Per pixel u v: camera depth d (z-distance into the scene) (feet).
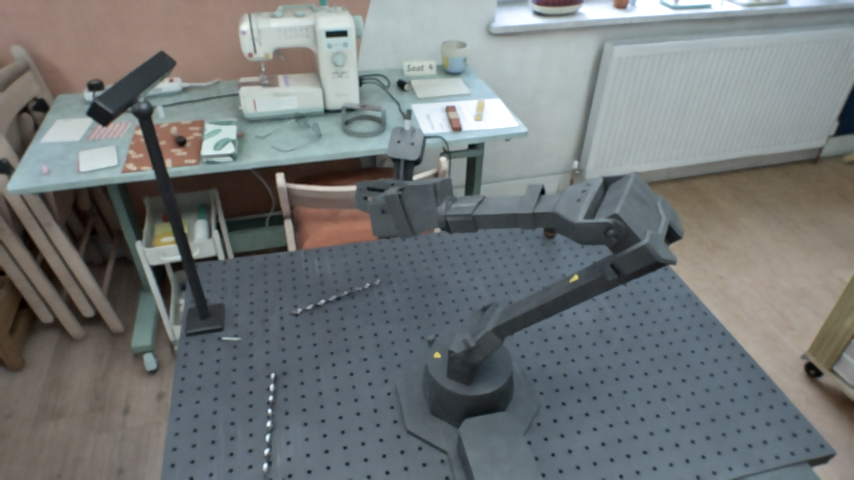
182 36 6.449
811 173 10.014
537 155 8.756
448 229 2.247
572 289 2.141
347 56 5.612
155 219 6.258
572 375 3.012
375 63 7.224
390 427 2.737
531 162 8.803
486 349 2.444
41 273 5.989
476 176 7.005
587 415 2.835
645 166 9.049
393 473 2.551
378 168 6.274
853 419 5.941
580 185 2.065
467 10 7.154
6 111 5.594
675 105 8.524
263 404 2.830
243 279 3.566
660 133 8.764
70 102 6.017
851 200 9.337
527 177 8.953
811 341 6.815
